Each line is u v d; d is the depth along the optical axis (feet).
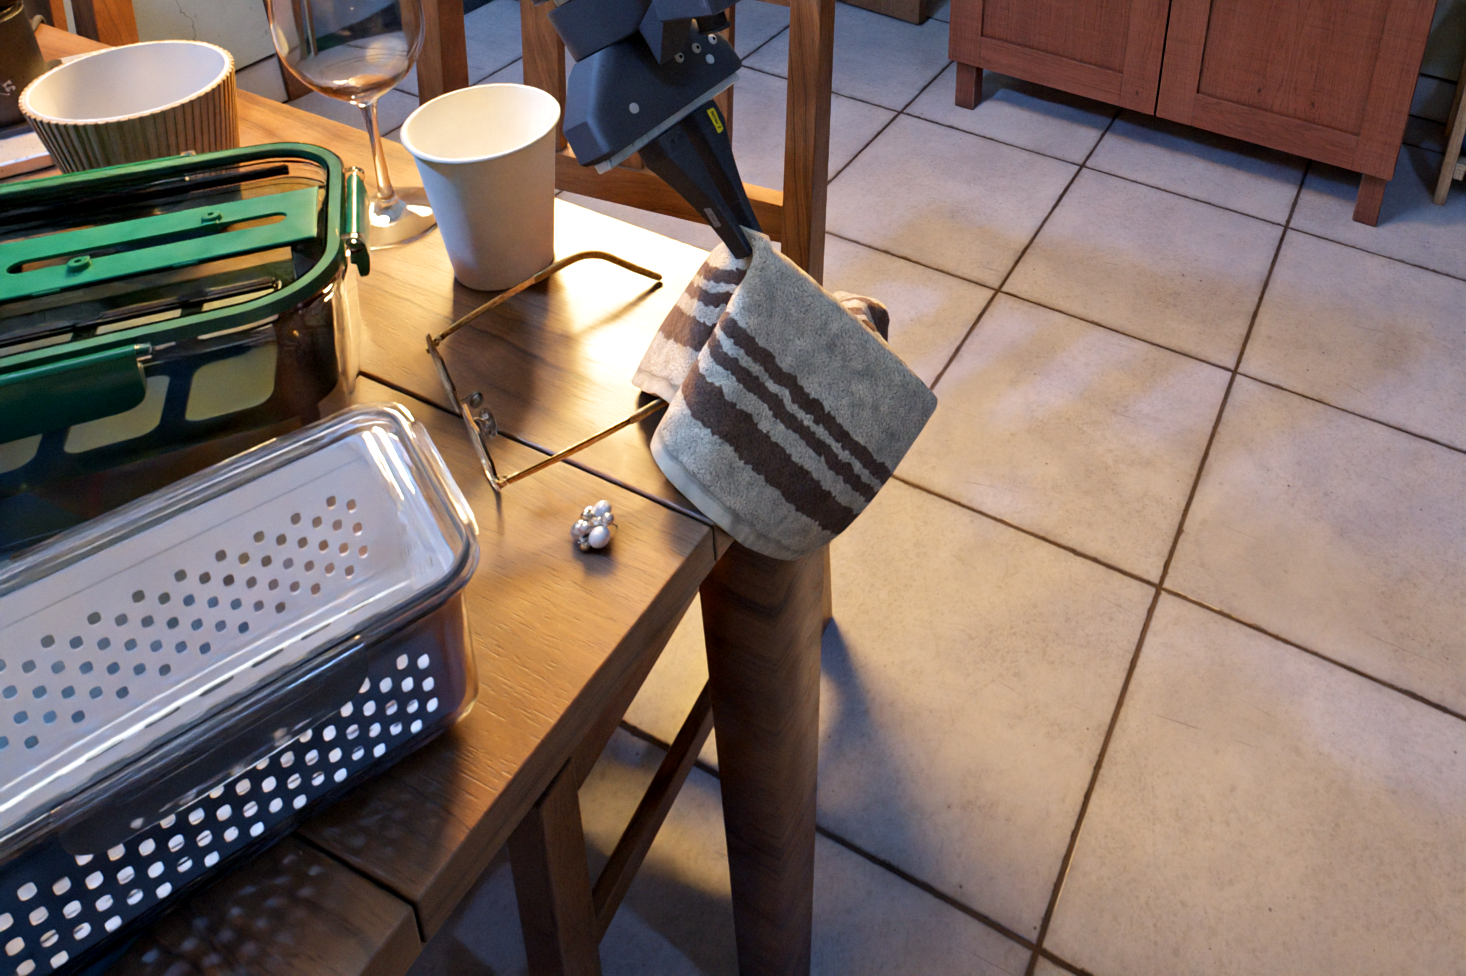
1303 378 5.822
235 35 6.964
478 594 1.874
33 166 2.743
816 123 3.403
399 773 1.642
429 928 1.551
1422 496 5.232
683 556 1.952
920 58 8.409
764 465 2.066
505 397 2.228
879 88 7.997
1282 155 7.609
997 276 6.335
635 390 2.262
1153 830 3.937
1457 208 7.222
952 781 4.025
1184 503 5.098
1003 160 7.328
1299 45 6.623
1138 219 6.881
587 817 3.865
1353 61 6.534
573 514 2.011
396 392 2.225
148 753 1.352
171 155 2.428
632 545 1.965
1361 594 4.771
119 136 2.351
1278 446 5.419
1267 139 6.919
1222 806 4.020
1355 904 3.803
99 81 2.554
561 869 2.756
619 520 2.005
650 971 3.525
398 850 1.563
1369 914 3.783
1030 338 5.928
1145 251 6.620
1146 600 4.672
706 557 2.008
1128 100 7.191
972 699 4.273
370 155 2.878
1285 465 5.324
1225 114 6.963
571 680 1.762
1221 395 5.678
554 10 1.955
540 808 2.613
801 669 2.820
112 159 2.373
